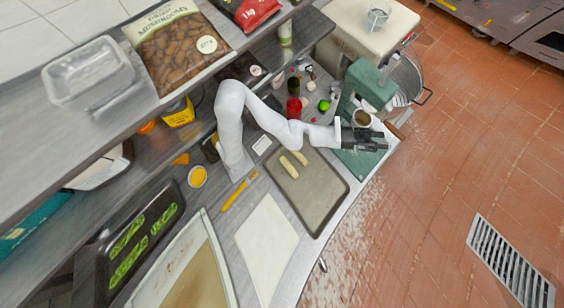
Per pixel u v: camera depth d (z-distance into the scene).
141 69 0.794
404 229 1.995
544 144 2.336
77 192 0.970
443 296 1.885
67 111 0.730
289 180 1.386
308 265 1.224
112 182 0.971
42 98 0.758
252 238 1.254
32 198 0.634
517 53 2.732
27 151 0.685
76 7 0.757
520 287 1.946
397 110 1.779
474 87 2.575
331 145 1.014
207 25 0.815
